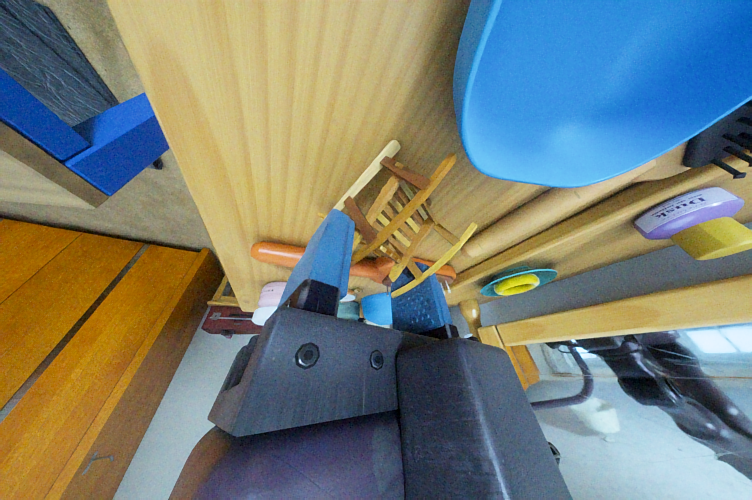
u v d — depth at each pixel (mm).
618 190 141
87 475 842
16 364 820
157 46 63
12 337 844
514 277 207
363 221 82
